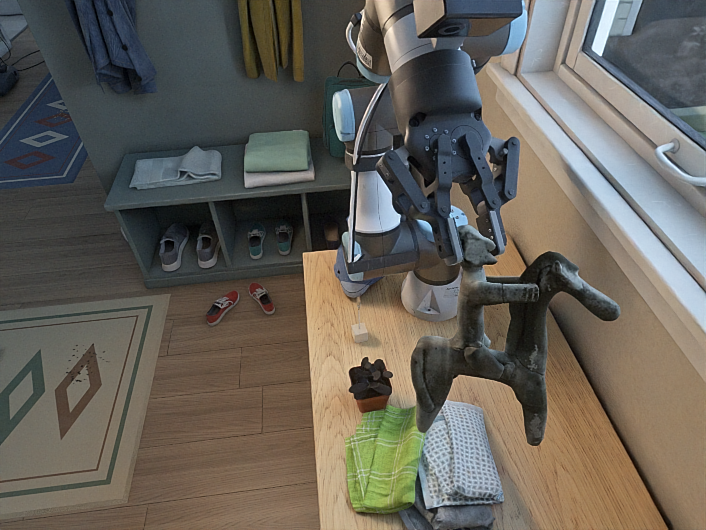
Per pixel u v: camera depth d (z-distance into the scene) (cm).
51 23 165.5
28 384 174.6
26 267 220.1
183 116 193.4
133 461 153.4
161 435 159.7
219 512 141.9
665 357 66.5
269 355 181.6
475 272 41.8
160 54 176.5
